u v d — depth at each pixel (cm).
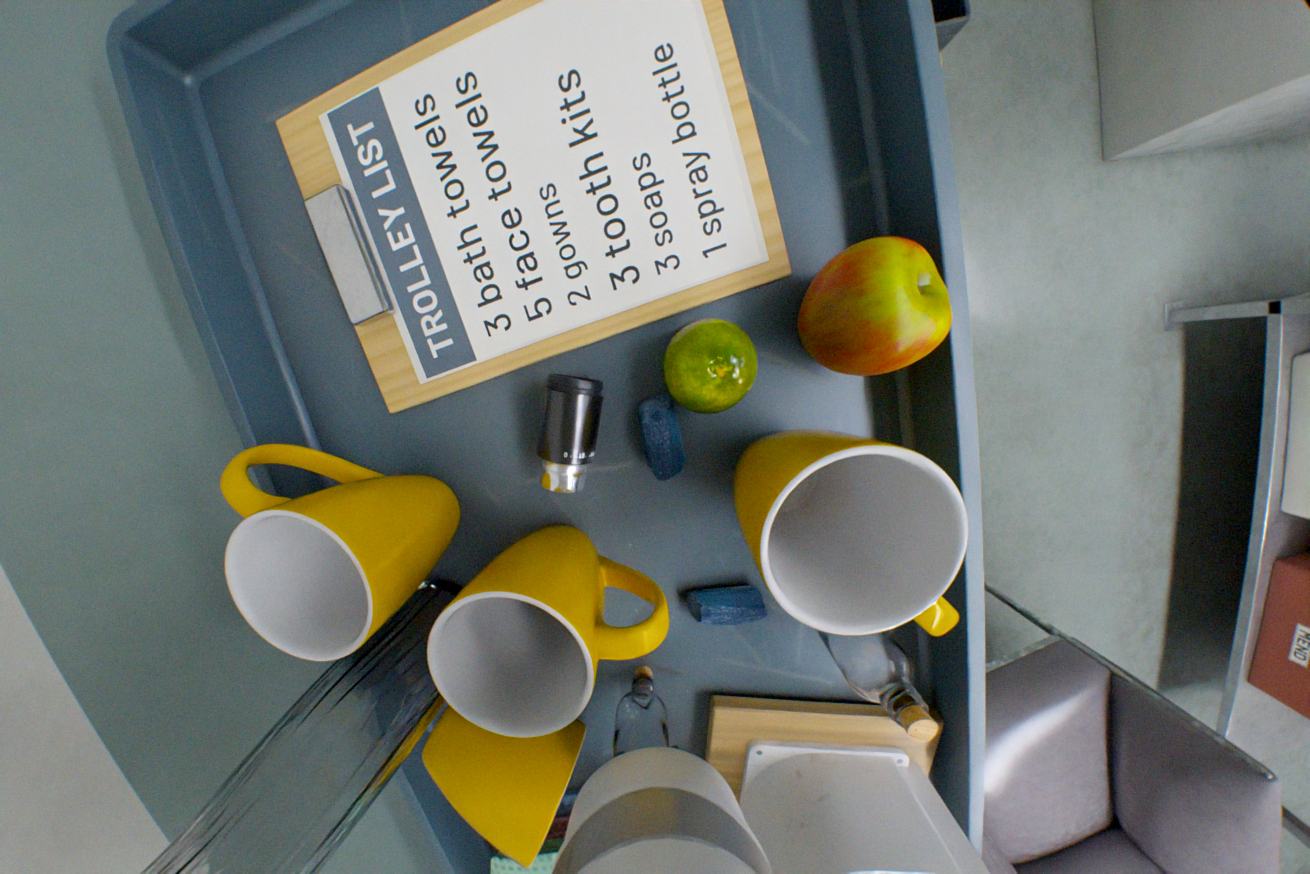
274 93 22.1
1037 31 90.1
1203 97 71.3
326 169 22.4
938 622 15.0
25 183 18.1
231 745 22.7
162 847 18.3
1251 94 63.2
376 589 16.6
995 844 83.8
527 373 24.5
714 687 28.3
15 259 17.5
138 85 19.4
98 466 19.7
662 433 22.6
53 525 17.5
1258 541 89.6
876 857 19.8
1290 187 89.9
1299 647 84.2
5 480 16.1
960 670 22.7
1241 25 60.7
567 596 17.0
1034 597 123.1
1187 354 102.9
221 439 26.4
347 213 21.7
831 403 23.2
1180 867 70.1
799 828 22.3
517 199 21.8
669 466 23.1
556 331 23.2
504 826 21.5
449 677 17.7
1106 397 107.8
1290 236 92.6
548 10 19.5
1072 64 90.9
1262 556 89.4
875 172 20.3
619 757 14.9
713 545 25.9
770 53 19.6
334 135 21.8
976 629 21.3
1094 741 81.0
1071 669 86.9
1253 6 57.4
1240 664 96.6
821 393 23.2
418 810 28.6
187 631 22.1
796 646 27.0
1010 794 83.9
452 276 23.0
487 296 23.1
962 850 20.6
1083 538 117.4
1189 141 85.5
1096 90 91.5
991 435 113.4
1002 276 103.9
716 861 8.3
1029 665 93.1
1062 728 82.3
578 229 21.8
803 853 21.2
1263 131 80.8
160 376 23.4
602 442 25.0
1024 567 121.2
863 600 16.0
